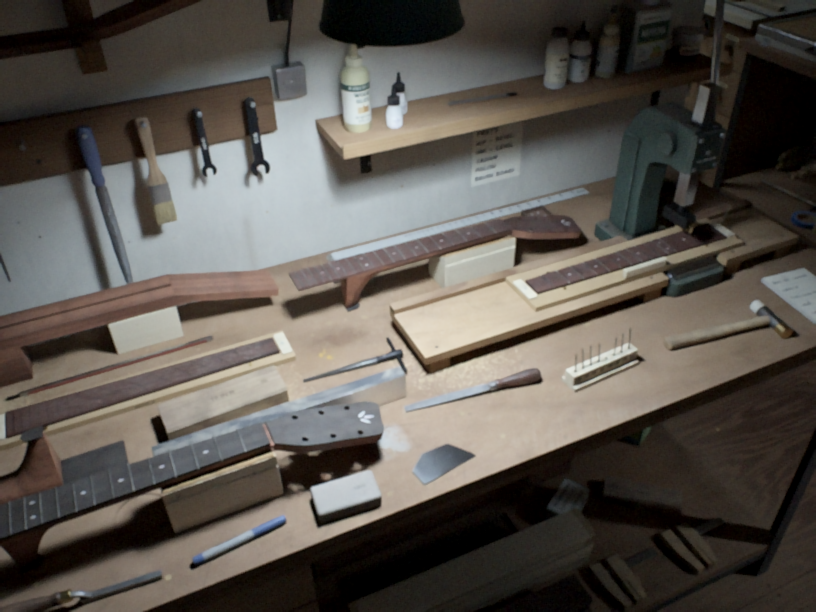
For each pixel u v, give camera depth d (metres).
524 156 1.726
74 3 1.149
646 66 1.620
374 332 1.395
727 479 2.231
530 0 1.508
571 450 1.181
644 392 1.254
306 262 1.588
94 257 1.412
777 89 3.188
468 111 1.463
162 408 1.200
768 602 1.912
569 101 1.493
